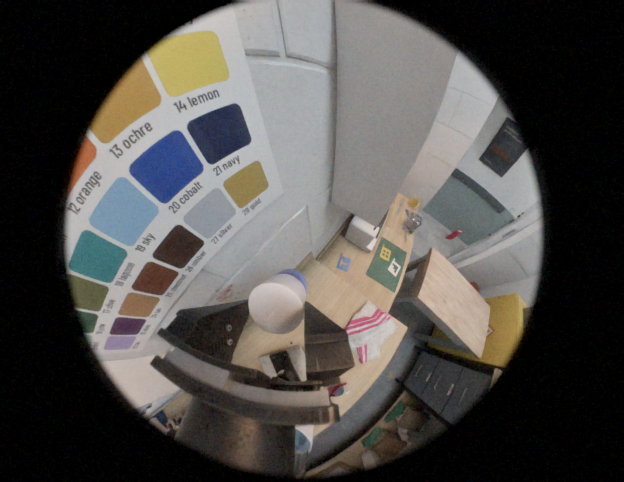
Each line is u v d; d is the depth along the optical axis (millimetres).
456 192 838
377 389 488
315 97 95
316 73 68
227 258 151
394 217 726
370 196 226
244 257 181
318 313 84
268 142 101
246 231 157
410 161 116
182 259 87
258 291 120
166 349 85
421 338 598
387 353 242
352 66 59
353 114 122
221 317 69
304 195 221
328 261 627
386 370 592
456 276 396
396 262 556
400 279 503
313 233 377
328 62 60
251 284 246
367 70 55
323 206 320
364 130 133
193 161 59
